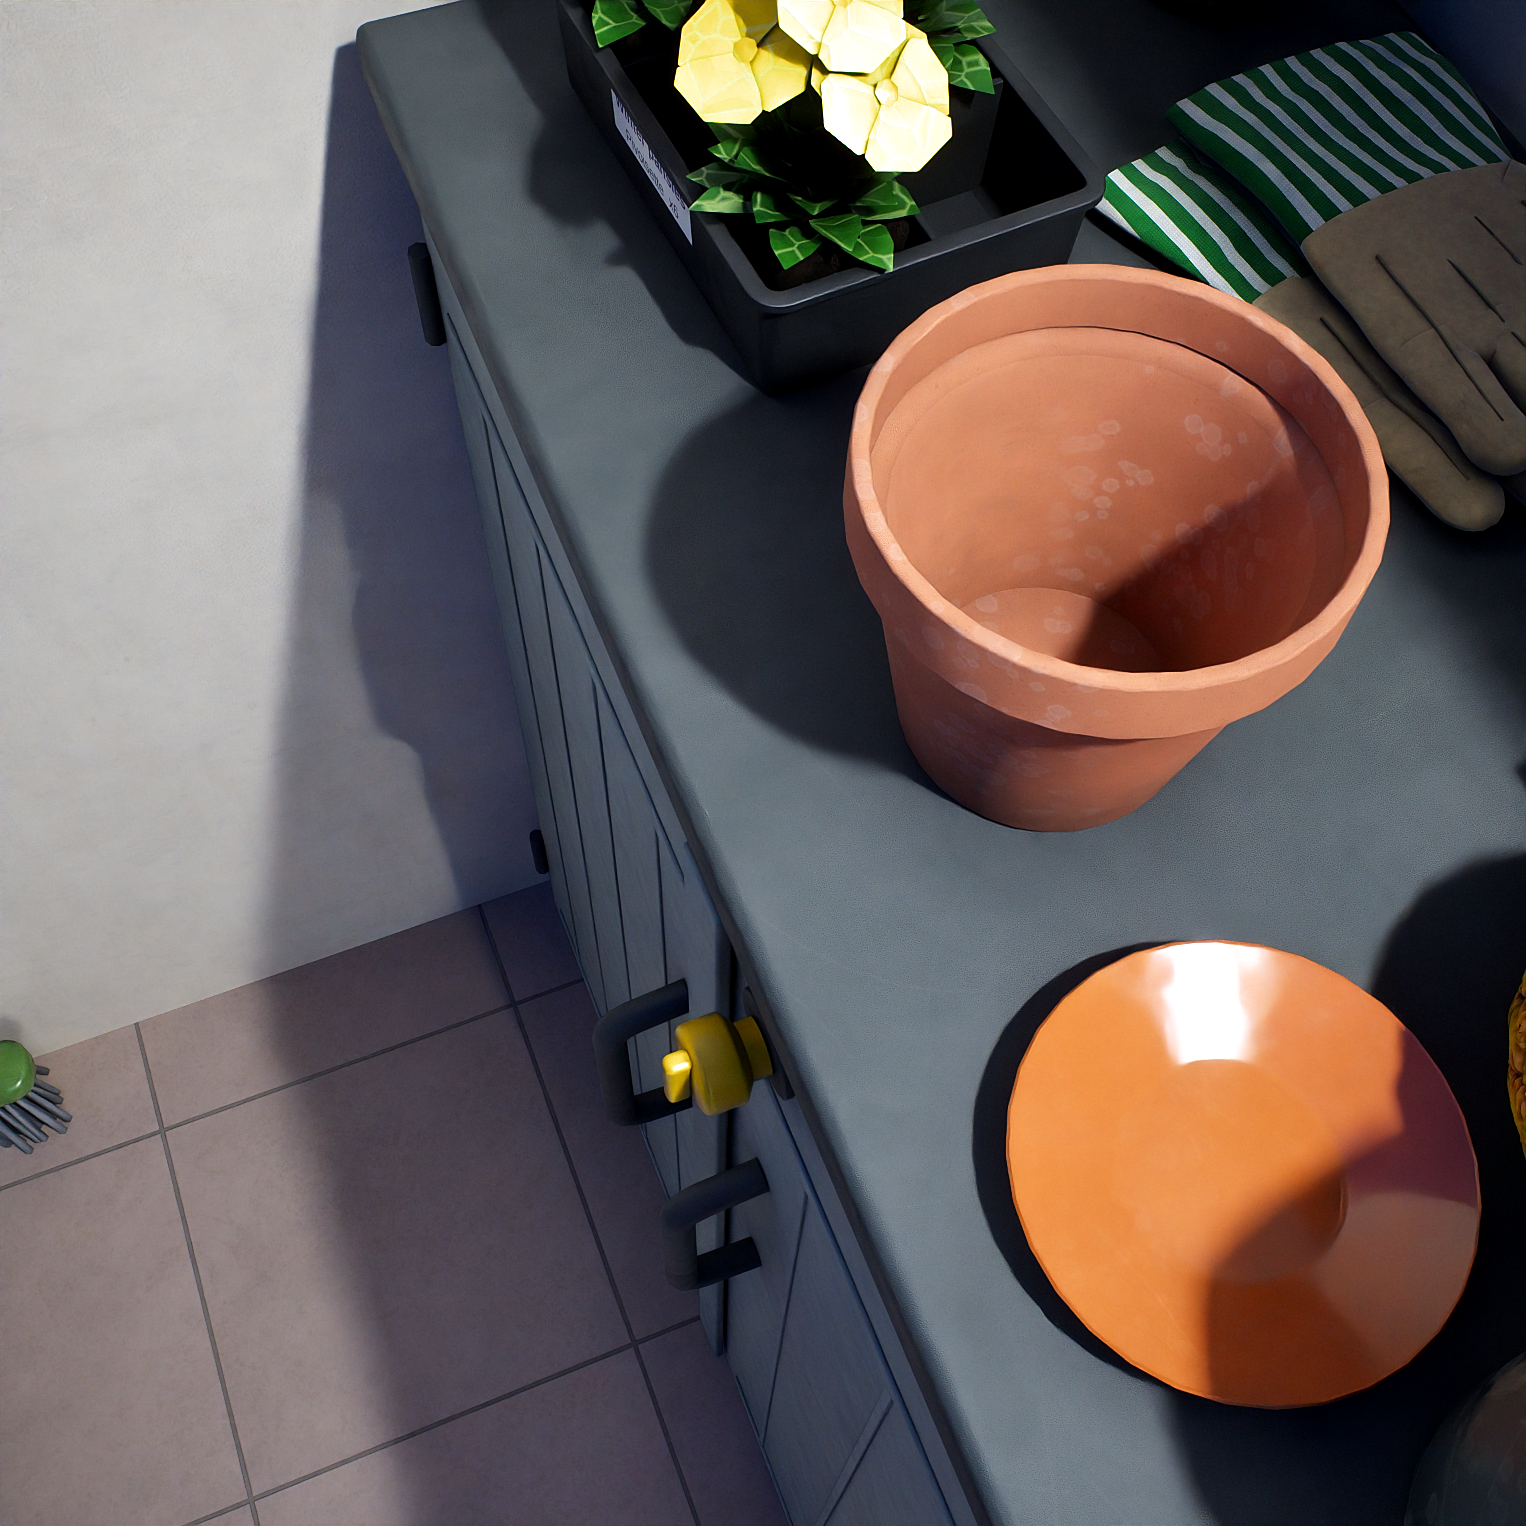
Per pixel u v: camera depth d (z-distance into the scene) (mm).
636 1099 896
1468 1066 509
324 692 1154
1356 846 543
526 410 621
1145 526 546
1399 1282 465
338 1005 1456
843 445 617
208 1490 1269
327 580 1057
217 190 793
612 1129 1411
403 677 1175
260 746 1178
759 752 554
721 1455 1291
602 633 594
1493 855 543
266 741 1175
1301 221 640
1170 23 735
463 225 664
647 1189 1388
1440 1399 462
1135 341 505
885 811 545
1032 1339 467
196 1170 1384
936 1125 495
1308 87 670
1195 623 544
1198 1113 493
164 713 1106
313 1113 1410
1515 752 562
